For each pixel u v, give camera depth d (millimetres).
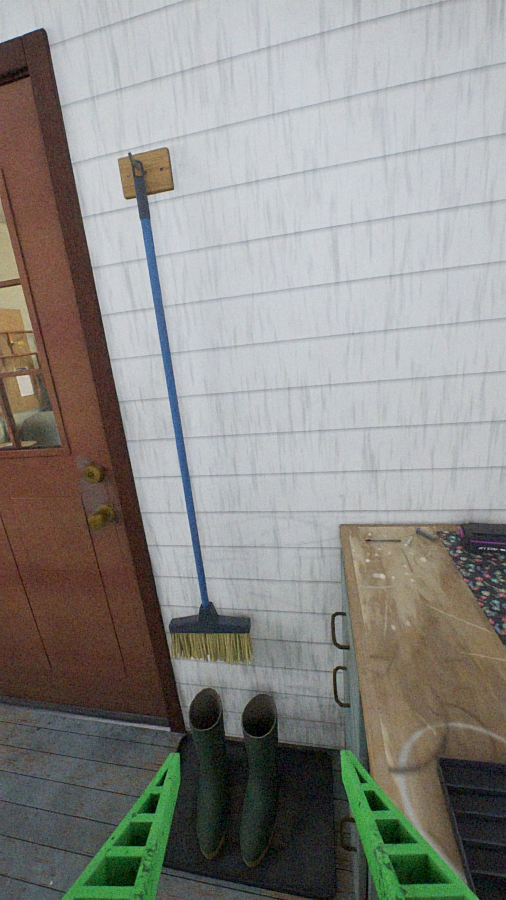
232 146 794
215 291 894
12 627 1421
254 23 720
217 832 1050
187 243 872
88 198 884
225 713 1336
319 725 1265
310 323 874
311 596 1108
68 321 994
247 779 1222
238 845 1060
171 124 803
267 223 827
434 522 964
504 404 845
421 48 683
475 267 775
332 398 918
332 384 907
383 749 457
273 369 924
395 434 914
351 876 974
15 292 2949
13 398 2868
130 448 1073
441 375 853
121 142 833
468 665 553
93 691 1448
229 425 992
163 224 870
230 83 759
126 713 1445
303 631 1154
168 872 1022
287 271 849
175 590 1204
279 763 1258
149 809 136
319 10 695
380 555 840
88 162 859
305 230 816
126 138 828
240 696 1295
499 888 329
